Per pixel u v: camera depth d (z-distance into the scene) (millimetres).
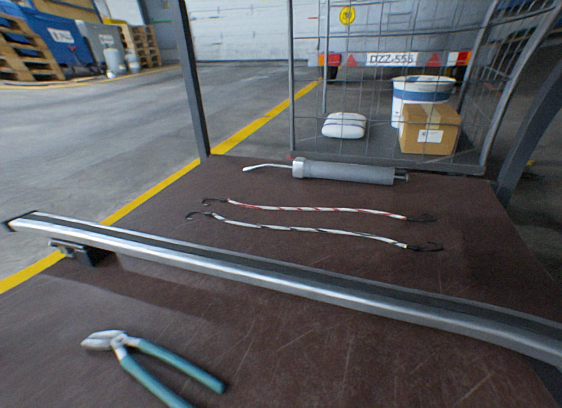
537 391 420
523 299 535
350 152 1314
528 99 2789
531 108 840
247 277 497
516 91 3127
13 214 1338
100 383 434
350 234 711
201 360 454
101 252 661
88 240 605
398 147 1342
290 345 470
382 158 1247
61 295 581
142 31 6621
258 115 2748
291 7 1088
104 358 464
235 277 508
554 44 5835
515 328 392
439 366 433
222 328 502
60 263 662
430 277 585
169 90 4126
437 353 449
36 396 437
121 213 1313
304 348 465
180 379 429
